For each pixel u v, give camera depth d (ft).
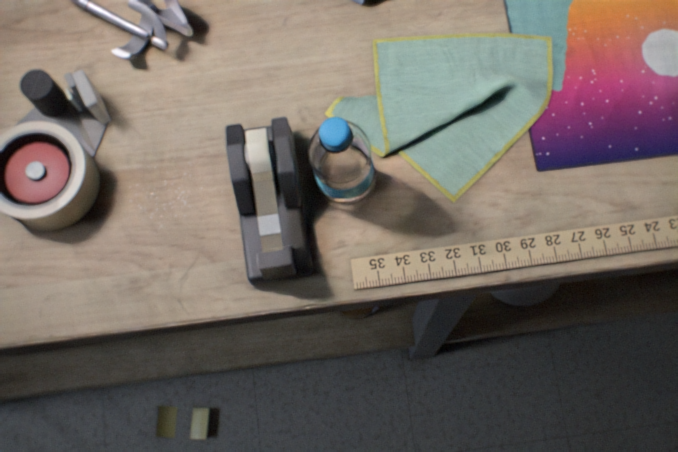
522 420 5.462
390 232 2.747
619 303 4.938
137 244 2.731
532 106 2.855
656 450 5.416
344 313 4.761
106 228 2.745
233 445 5.408
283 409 5.471
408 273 2.694
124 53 2.810
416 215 2.763
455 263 2.704
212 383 5.514
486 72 2.889
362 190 2.578
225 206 2.768
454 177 2.795
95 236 2.738
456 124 2.846
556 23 2.951
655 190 2.792
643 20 2.958
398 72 2.897
